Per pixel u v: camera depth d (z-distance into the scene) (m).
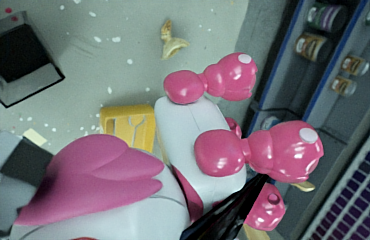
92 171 0.077
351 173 1.901
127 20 0.403
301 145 0.094
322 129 2.031
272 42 1.918
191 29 0.470
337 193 1.997
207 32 0.491
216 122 0.129
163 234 0.083
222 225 0.098
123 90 0.462
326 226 2.089
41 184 0.078
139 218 0.081
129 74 0.452
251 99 2.137
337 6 1.606
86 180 0.075
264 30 1.814
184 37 0.471
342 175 1.942
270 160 0.098
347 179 1.928
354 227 1.909
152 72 0.474
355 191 1.886
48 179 0.078
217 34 0.505
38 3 0.333
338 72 1.699
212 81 0.134
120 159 0.081
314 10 1.691
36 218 0.073
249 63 0.132
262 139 0.101
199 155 0.101
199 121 0.128
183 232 0.090
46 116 0.414
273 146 0.098
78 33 0.376
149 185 0.079
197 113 0.132
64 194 0.072
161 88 0.503
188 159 0.112
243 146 0.104
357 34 1.580
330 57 1.907
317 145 0.095
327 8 1.633
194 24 0.468
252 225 0.137
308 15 1.728
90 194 0.072
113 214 0.080
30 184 0.060
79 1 0.355
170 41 0.426
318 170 2.044
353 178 1.892
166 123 0.128
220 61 0.137
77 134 0.459
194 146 0.106
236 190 0.111
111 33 0.400
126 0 0.387
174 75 0.135
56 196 0.073
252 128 2.125
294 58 1.927
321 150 0.095
